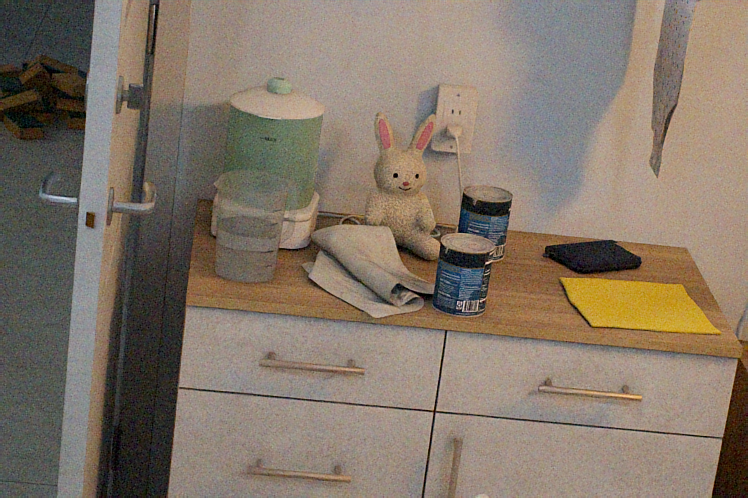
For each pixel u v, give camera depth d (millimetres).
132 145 3506
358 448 3402
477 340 3346
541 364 3365
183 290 3818
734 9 3684
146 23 3580
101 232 2821
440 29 3673
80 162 6328
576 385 3381
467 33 3678
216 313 3311
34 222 5766
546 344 3354
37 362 4852
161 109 3688
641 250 3773
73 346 2875
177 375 3874
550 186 3781
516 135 3745
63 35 7763
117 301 3570
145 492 3939
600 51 3699
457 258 3309
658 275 3653
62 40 7692
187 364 3339
